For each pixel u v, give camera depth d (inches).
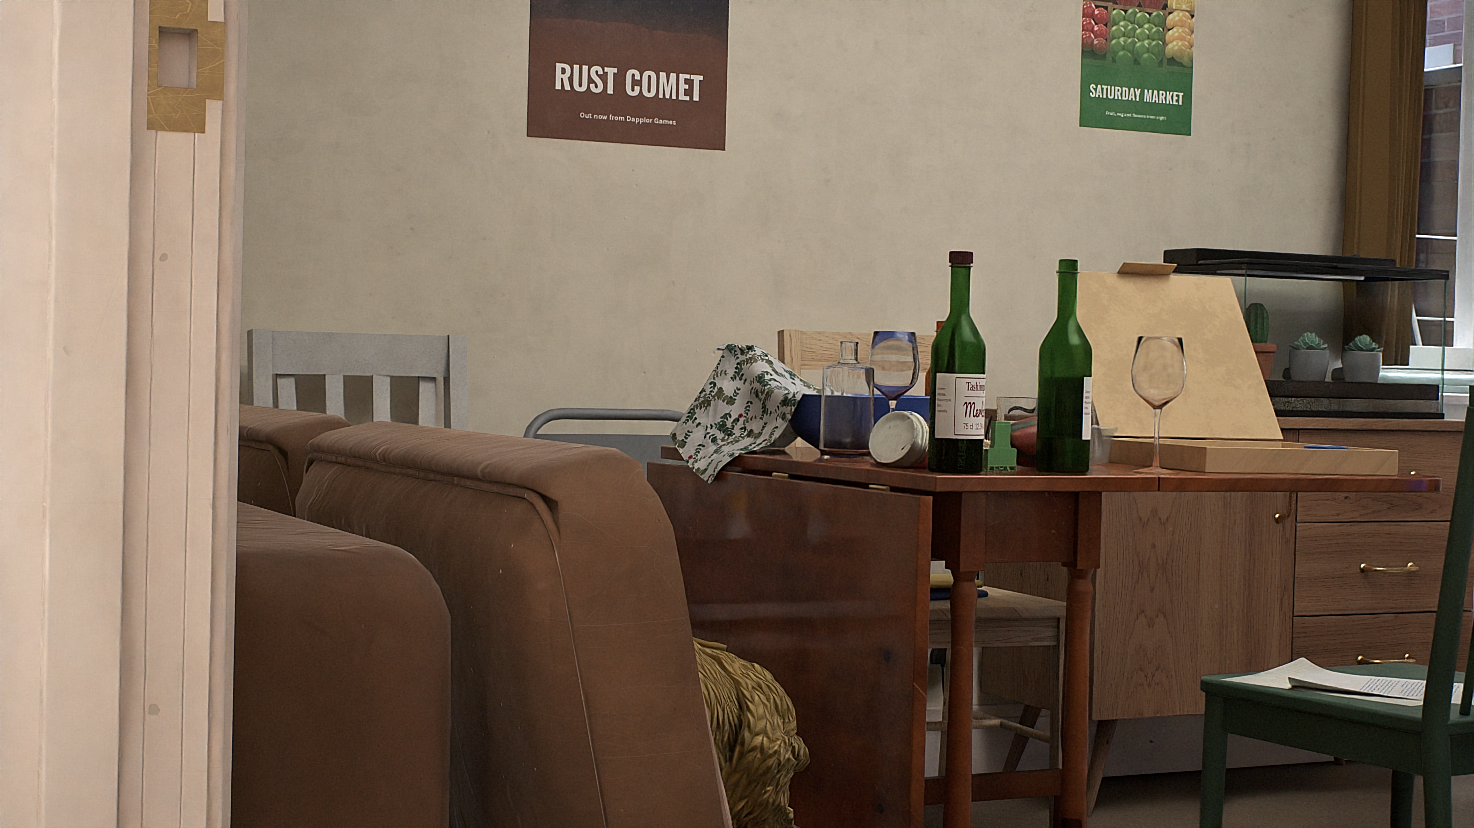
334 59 162.32
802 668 127.82
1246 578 178.70
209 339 36.21
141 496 35.81
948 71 184.83
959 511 119.54
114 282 35.06
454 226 166.66
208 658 36.35
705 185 175.52
